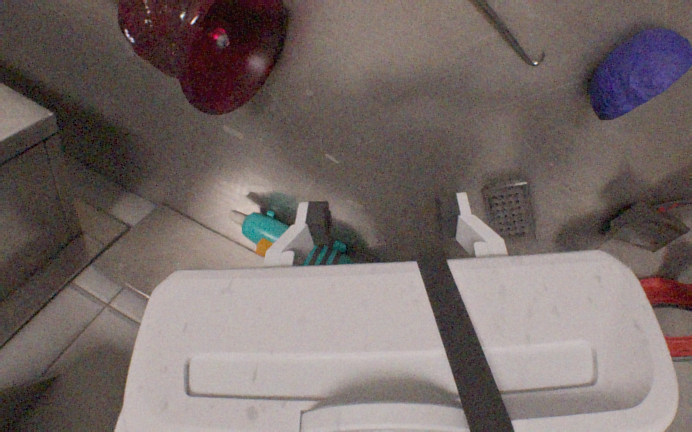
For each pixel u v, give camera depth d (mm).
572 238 268
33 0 281
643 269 264
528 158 242
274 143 298
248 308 138
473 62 217
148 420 111
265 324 133
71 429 232
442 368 119
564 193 249
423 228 304
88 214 353
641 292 123
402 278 141
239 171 327
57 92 340
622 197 237
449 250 310
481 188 267
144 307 319
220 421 110
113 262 323
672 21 171
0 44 325
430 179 275
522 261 141
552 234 271
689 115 194
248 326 133
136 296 323
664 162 215
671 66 151
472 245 172
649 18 174
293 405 112
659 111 199
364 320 131
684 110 194
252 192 338
